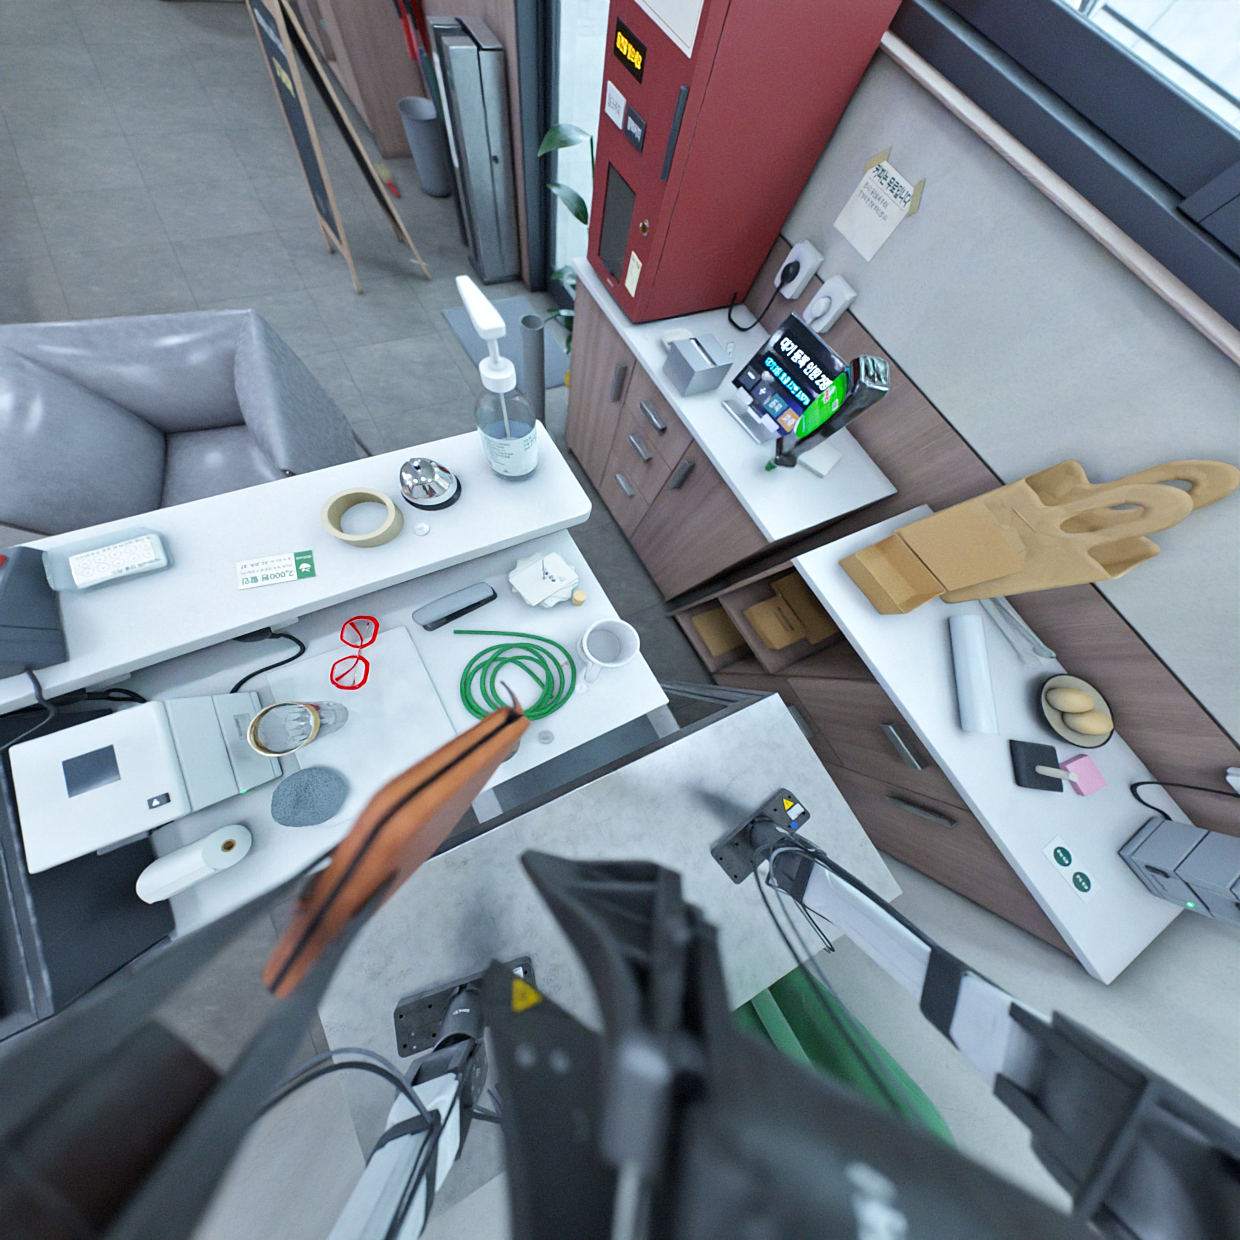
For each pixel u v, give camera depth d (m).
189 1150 0.080
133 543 0.367
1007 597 0.743
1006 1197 0.074
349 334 1.769
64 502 0.789
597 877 0.155
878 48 0.555
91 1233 0.077
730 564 0.959
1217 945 0.566
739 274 0.836
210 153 1.985
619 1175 0.097
